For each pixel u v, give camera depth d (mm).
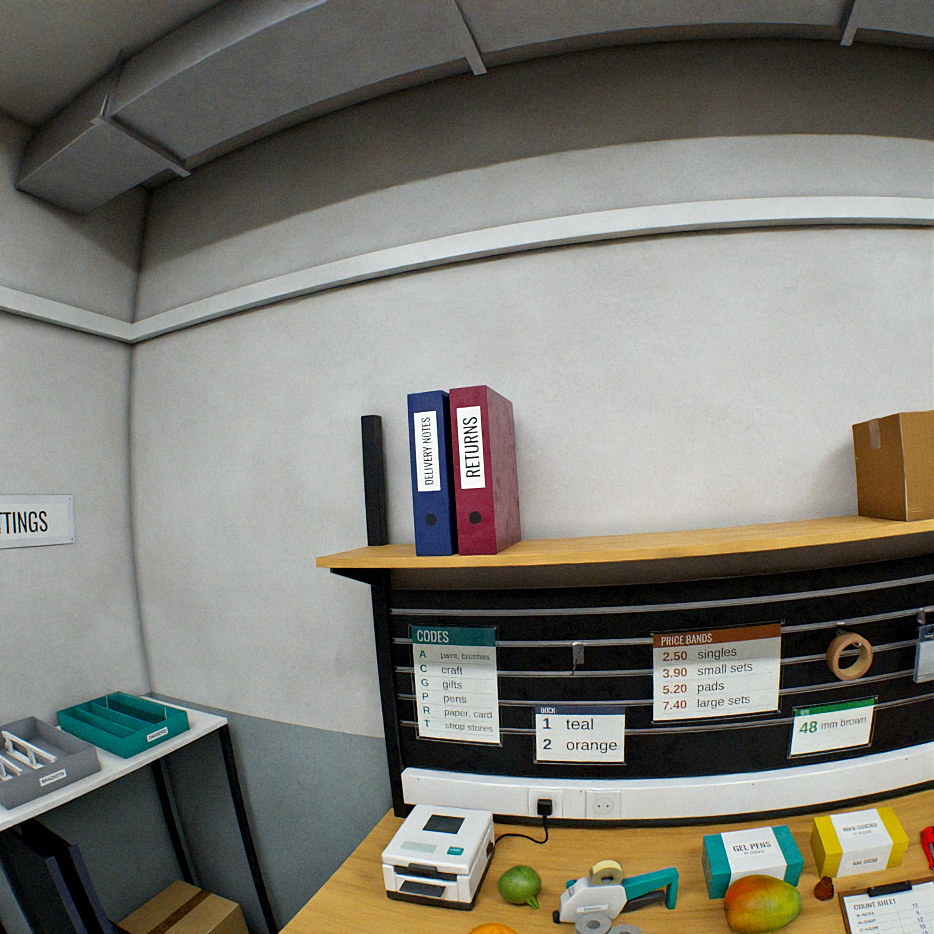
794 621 1047
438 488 1045
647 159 1228
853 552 1051
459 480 1035
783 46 1110
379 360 1415
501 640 1241
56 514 1370
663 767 1110
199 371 1605
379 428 1363
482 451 1024
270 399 1513
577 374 1264
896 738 936
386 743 1298
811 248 1102
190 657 1579
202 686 1562
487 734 1238
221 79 1015
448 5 864
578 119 1284
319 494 1450
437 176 1394
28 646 1200
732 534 978
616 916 806
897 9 681
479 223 1352
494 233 1297
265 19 881
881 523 824
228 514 1542
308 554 1453
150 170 1313
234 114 1158
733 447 1151
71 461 1448
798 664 1036
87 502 1499
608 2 871
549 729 1195
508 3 886
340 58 1022
